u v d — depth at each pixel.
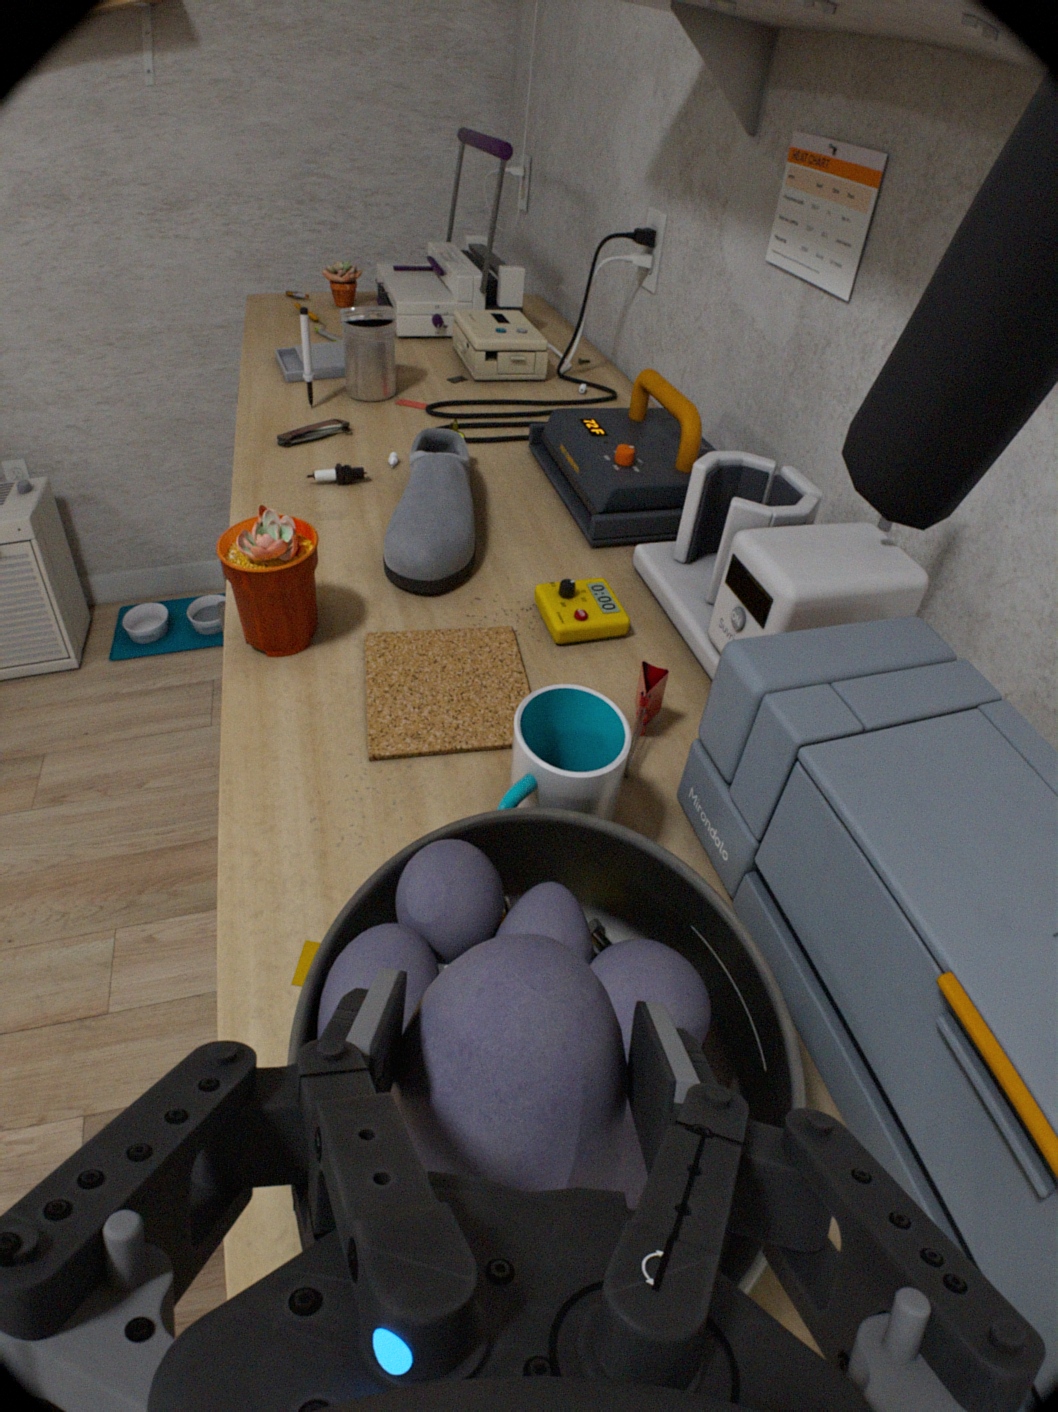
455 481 0.743
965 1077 0.294
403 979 0.158
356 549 0.755
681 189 1.027
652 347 1.188
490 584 0.736
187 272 1.683
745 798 0.448
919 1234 0.092
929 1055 0.315
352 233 1.768
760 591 0.558
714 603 0.695
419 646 0.640
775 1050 0.340
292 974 0.416
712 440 1.052
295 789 0.515
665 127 1.039
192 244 1.648
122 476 1.927
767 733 0.416
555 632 0.663
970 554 0.646
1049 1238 0.250
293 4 1.405
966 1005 0.284
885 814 0.356
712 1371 0.070
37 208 1.457
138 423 1.859
